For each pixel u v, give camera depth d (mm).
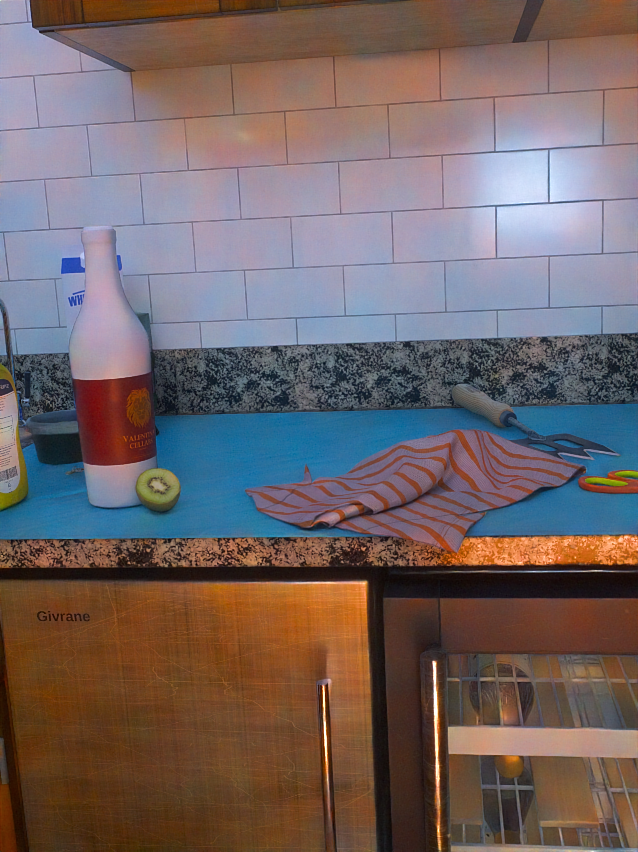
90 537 903
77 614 959
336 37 1245
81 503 1021
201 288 1478
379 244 1430
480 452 1014
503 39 1319
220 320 1484
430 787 833
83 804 1004
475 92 1370
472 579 919
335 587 919
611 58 1338
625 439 1182
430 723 820
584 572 904
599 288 1403
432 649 856
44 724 990
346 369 1463
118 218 1472
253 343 1485
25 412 1543
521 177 1386
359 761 953
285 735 958
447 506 931
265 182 1433
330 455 1178
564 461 1033
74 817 1008
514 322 1429
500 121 1374
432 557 865
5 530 939
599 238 1389
